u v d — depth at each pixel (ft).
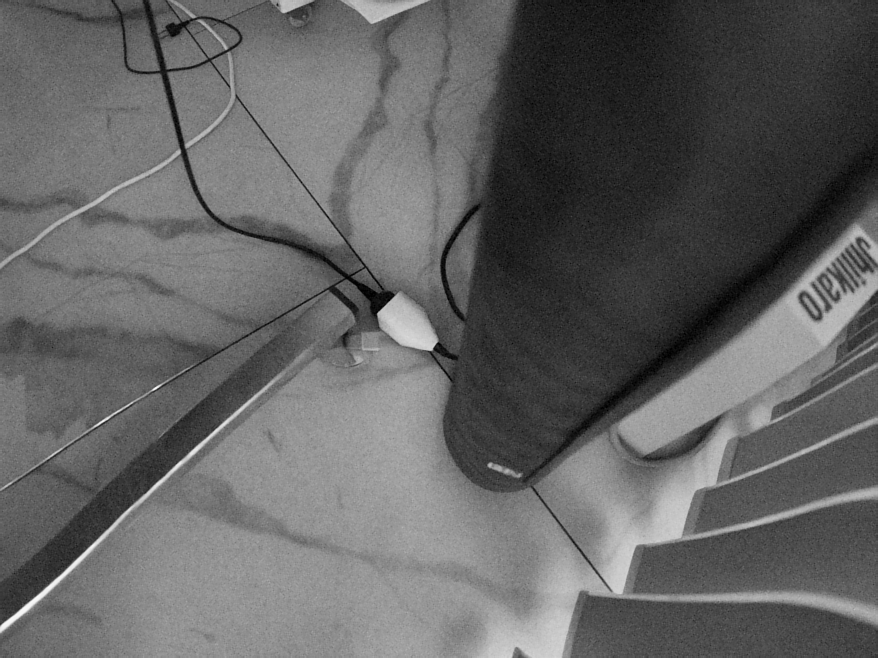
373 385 2.253
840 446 1.162
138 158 2.710
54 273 2.427
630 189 0.503
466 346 1.226
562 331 0.770
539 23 0.475
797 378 2.317
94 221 2.549
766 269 0.520
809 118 0.346
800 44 0.305
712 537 1.385
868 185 0.386
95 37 3.150
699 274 0.558
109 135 2.778
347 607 1.911
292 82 2.944
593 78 0.450
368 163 2.728
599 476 2.128
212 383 2.237
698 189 0.458
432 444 2.160
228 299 2.396
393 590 1.940
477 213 2.623
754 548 1.136
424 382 2.265
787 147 0.379
